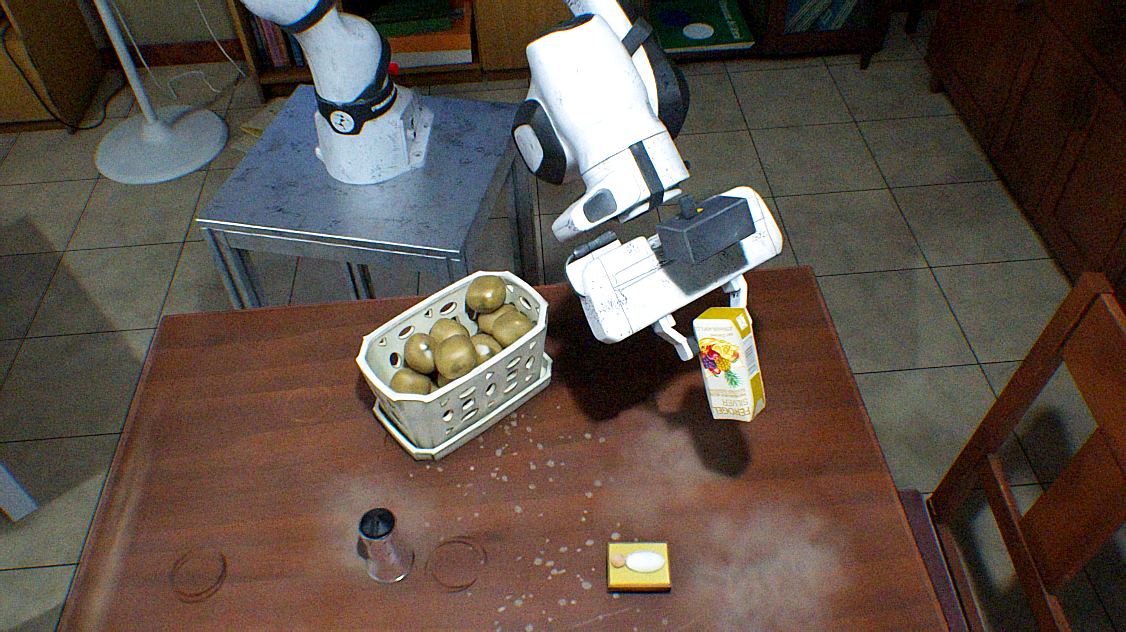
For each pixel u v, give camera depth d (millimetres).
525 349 1033
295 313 1231
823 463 1031
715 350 814
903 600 915
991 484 1195
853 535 967
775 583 933
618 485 1022
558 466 1043
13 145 2879
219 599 945
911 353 2137
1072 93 2078
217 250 1438
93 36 3094
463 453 1061
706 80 2981
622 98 785
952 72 2656
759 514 989
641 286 804
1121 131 1917
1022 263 2331
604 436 1069
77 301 2371
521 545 974
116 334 2283
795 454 1041
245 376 1156
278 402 1125
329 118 1372
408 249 1338
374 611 929
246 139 2831
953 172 2599
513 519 997
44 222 2604
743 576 940
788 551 957
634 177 786
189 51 3146
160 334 1214
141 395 1141
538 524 991
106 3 2500
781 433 1062
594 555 963
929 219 2463
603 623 910
